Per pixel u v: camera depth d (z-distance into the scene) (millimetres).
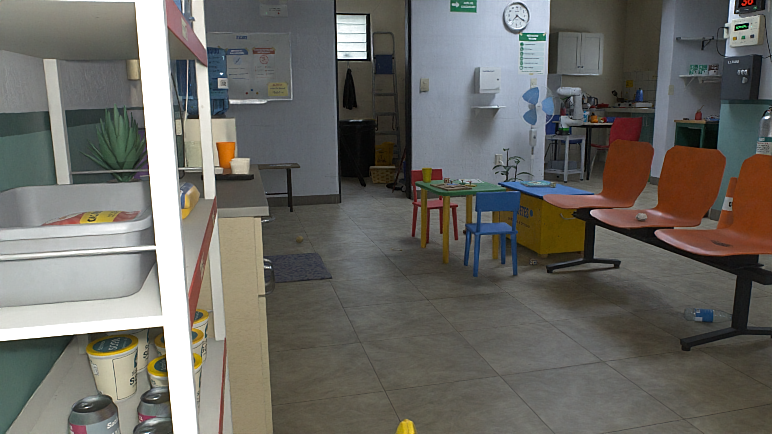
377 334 2685
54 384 1136
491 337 2636
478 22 6136
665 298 3118
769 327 2581
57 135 1220
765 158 2599
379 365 2370
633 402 2054
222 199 1559
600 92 10119
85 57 1171
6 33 757
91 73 1602
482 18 6139
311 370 2332
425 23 6001
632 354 2440
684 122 6768
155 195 575
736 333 2499
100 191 930
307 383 2224
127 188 939
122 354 1075
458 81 6201
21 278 619
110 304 634
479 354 2463
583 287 3318
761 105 4538
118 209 938
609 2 9852
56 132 1218
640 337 2613
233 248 1457
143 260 682
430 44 6054
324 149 5989
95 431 831
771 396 2076
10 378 953
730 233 2671
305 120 5888
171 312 600
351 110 9128
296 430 1905
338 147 6035
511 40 6259
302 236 4649
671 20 6741
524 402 2066
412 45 6010
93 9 579
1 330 565
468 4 6070
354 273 3639
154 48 550
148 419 810
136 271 659
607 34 9950
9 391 945
